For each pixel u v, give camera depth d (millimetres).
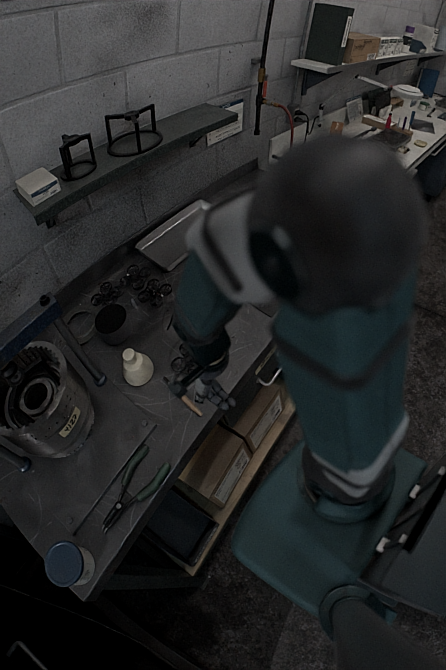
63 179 528
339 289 154
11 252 469
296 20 1292
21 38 323
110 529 377
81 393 471
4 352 304
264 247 150
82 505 371
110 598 540
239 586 857
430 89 3205
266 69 1293
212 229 193
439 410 1874
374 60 1732
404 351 254
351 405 209
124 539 379
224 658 601
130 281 840
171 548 752
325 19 1319
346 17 1297
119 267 869
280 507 380
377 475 296
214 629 676
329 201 142
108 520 382
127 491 456
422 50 2380
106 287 785
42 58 396
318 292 153
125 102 707
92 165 597
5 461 321
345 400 205
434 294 2581
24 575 388
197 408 675
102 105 630
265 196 145
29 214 505
